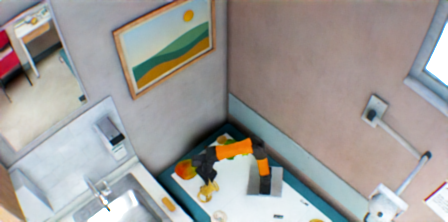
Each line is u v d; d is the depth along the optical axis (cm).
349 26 98.7
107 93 124.3
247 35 148.4
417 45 79.3
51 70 94.7
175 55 140.8
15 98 87.9
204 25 142.4
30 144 105.1
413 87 88.1
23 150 103.4
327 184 163.6
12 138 94.8
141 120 152.0
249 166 188.5
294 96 147.3
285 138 172.4
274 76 150.8
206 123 202.5
